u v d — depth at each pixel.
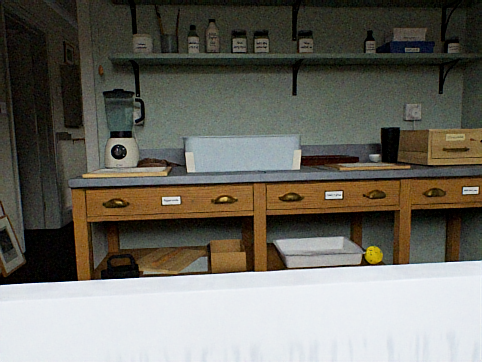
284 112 2.171
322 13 2.125
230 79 2.123
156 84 2.092
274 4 2.072
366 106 2.209
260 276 0.262
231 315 0.244
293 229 2.257
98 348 0.239
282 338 0.249
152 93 2.095
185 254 1.969
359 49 2.166
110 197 1.557
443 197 1.684
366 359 0.256
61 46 4.533
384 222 2.302
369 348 0.255
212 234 2.218
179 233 2.200
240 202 1.607
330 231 2.279
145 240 2.188
